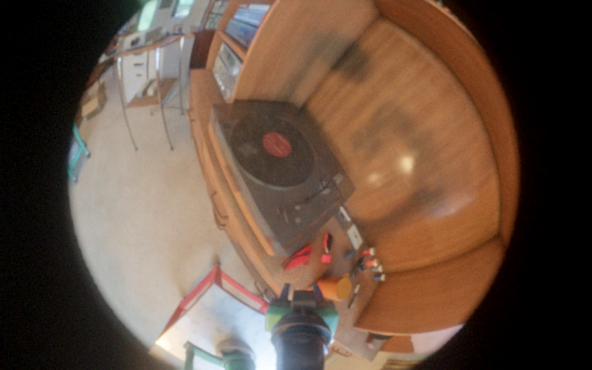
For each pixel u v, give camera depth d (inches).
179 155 36.66
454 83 5.31
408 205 15.14
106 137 14.93
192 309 7.57
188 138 41.10
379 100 14.32
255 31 9.76
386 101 13.69
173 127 38.70
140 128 28.73
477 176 5.80
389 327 7.12
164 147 33.95
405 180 14.89
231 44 12.39
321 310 3.66
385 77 12.35
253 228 12.60
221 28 14.43
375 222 19.92
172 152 35.37
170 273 19.67
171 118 39.32
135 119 27.49
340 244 18.85
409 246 15.54
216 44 17.63
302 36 10.00
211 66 22.27
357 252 19.80
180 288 19.00
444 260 9.88
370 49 11.68
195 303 8.39
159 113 36.23
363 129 17.51
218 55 18.75
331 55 14.40
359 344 8.88
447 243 9.91
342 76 16.55
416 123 11.74
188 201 32.85
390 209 17.49
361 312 13.49
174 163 34.55
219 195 17.09
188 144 40.24
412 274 13.85
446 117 8.21
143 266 14.87
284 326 2.51
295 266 13.88
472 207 6.58
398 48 8.87
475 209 6.07
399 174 15.40
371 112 15.78
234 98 14.21
